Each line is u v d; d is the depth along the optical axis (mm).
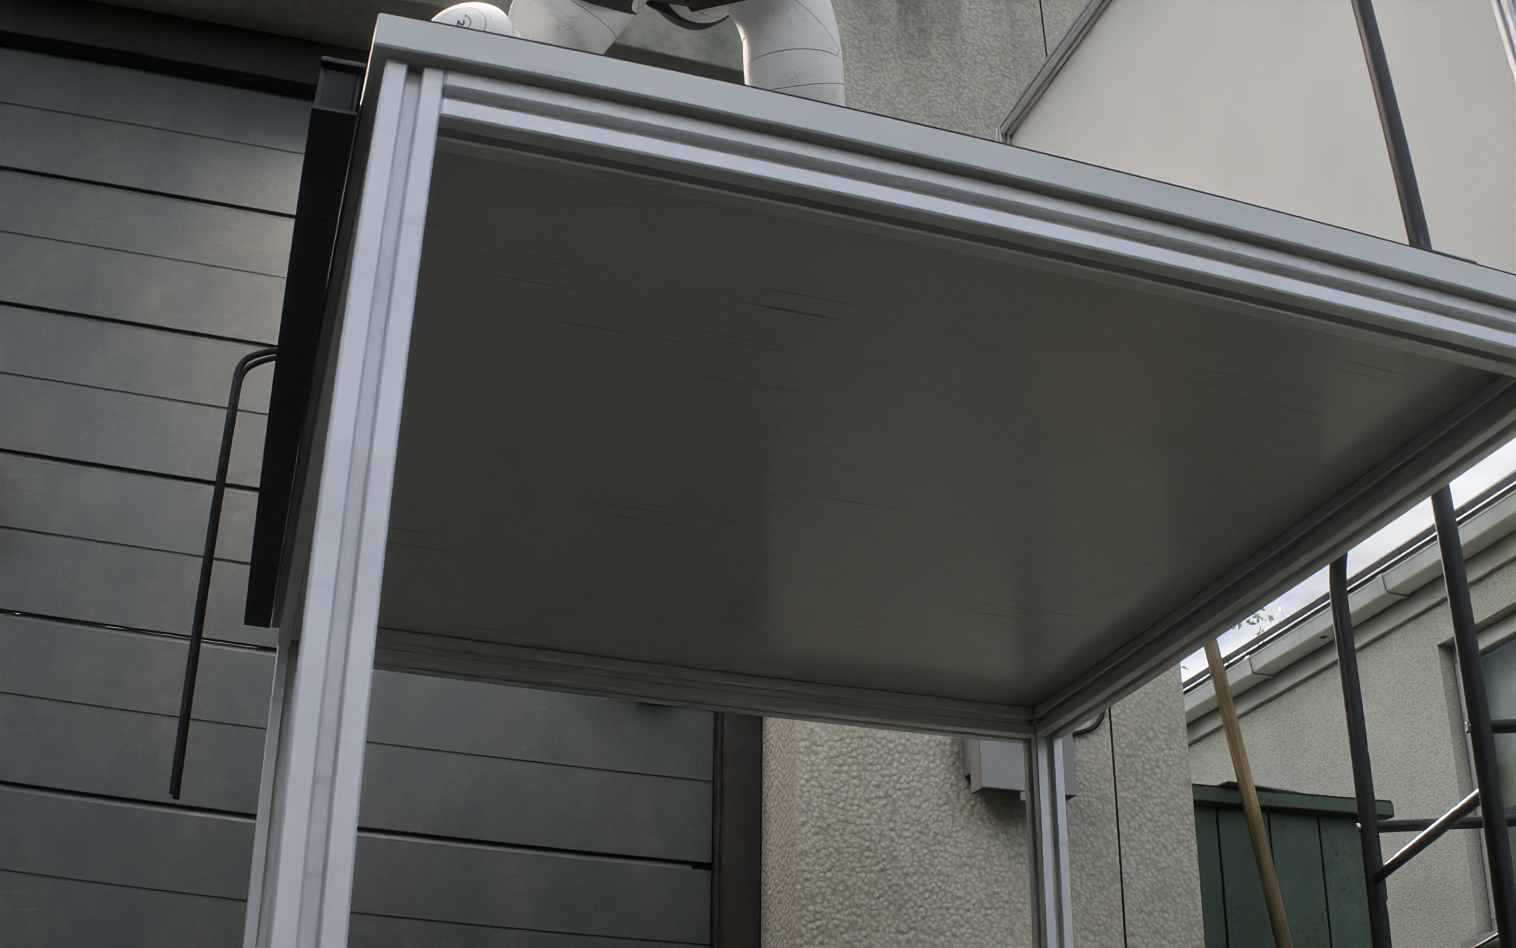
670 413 1426
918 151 1103
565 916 2292
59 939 2056
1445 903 4965
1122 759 2489
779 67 1768
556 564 1714
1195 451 1476
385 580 1759
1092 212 1144
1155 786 2488
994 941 2296
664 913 2340
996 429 1445
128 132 2590
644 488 1555
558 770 2380
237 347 2496
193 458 2398
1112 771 2475
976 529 1628
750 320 1291
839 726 2363
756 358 1343
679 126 1062
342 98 1046
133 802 2169
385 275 959
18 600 2224
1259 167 1849
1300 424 1428
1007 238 1122
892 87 2924
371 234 958
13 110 2539
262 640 2319
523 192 1144
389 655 1871
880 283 1243
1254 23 1895
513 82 1036
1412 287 1222
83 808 2137
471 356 1343
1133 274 1164
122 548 2306
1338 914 2644
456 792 2318
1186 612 1785
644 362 1350
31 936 2045
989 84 3007
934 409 1414
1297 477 1520
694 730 2474
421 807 2292
